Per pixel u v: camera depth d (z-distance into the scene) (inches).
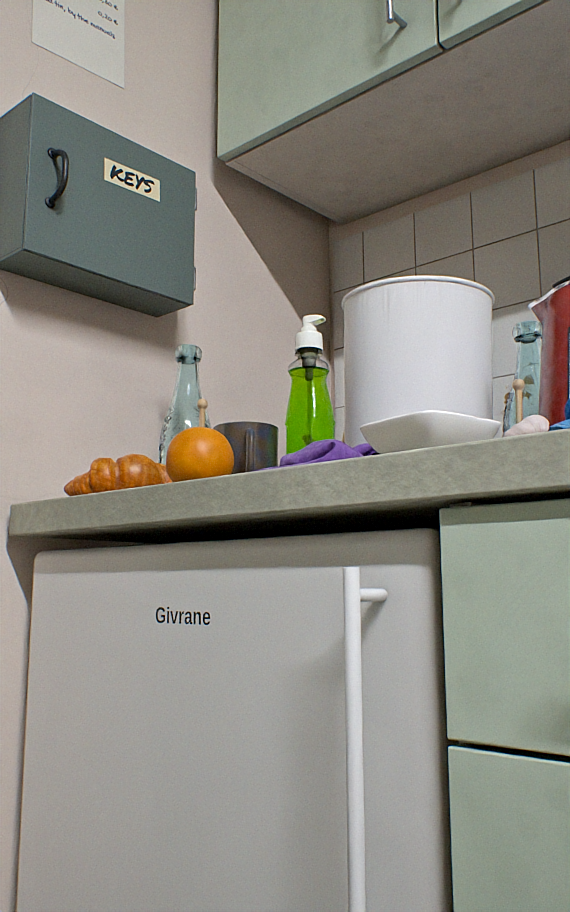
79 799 32.83
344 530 34.22
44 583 36.59
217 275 50.79
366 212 56.99
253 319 52.76
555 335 33.00
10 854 36.49
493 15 37.55
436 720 22.61
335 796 24.41
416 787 22.61
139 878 29.81
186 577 30.19
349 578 22.97
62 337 41.82
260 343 52.98
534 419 29.04
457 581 22.00
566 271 46.55
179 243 44.33
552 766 19.62
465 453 21.89
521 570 20.80
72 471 41.29
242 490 27.49
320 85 44.58
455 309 38.66
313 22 45.60
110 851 31.11
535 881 19.54
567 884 19.03
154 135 48.27
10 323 39.71
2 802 36.50
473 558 21.77
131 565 32.50
